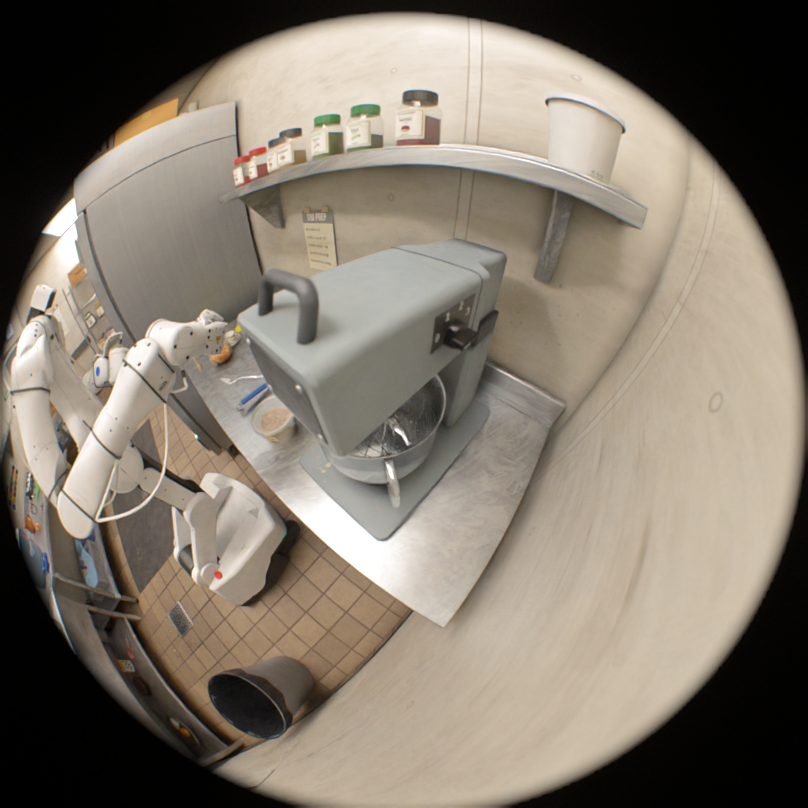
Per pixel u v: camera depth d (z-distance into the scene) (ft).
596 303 1.248
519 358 1.986
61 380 0.508
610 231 0.855
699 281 0.369
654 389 0.698
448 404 1.793
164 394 1.020
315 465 1.752
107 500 3.603
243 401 2.143
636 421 0.780
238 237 2.672
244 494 3.512
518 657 0.539
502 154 0.572
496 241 1.416
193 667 1.870
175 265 2.076
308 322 0.547
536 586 0.849
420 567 1.470
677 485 0.378
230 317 3.413
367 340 0.611
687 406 0.437
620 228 0.792
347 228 2.037
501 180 1.046
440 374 1.662
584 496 0.968
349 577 3.762
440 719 0.463
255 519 3.125
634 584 0.344
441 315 0.809
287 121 1.118
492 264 1.065
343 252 2.305
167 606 2.609
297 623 3.133
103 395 6.157
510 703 0.341
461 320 0.925
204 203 1.825
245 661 2.411
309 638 2.985
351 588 3.644
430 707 0.597
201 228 2.066
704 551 0.174
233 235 2.579
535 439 2.078
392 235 1.856
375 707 0.929
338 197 1.786
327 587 3.619
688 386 0.451
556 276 1.324
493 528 1.626
